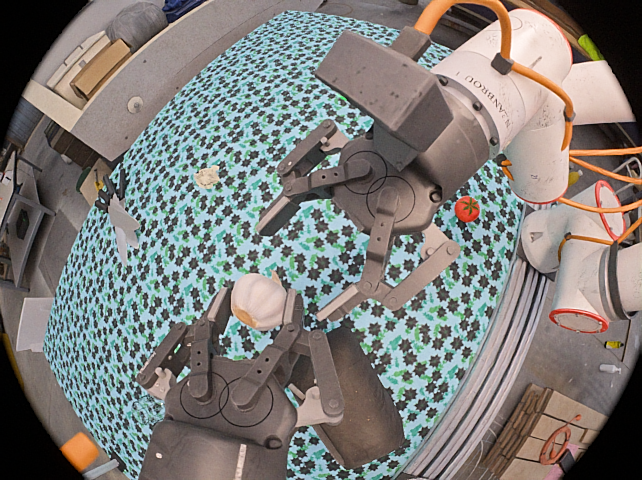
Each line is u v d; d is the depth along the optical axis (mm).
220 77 667
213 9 639
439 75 116
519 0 864
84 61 461
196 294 471
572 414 640
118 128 642
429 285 444
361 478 340
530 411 787
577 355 986
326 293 455
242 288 176
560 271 273
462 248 458
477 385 353
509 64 86
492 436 941
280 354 130
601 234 208
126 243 516
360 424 239
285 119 579
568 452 523
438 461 313
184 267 489
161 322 458
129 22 567
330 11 2167
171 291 476
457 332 414
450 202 487
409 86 56
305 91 605
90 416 382
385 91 61
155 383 115
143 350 441
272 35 727
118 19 518
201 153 572
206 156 567
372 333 429
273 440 91
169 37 584
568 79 127
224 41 814
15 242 1413
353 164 149
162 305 469
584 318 201
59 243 1556
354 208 155
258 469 69
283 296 181
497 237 457
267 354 130
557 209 325
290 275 469
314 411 110
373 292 146
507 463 657
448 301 432
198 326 152
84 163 1597
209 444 68
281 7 911
